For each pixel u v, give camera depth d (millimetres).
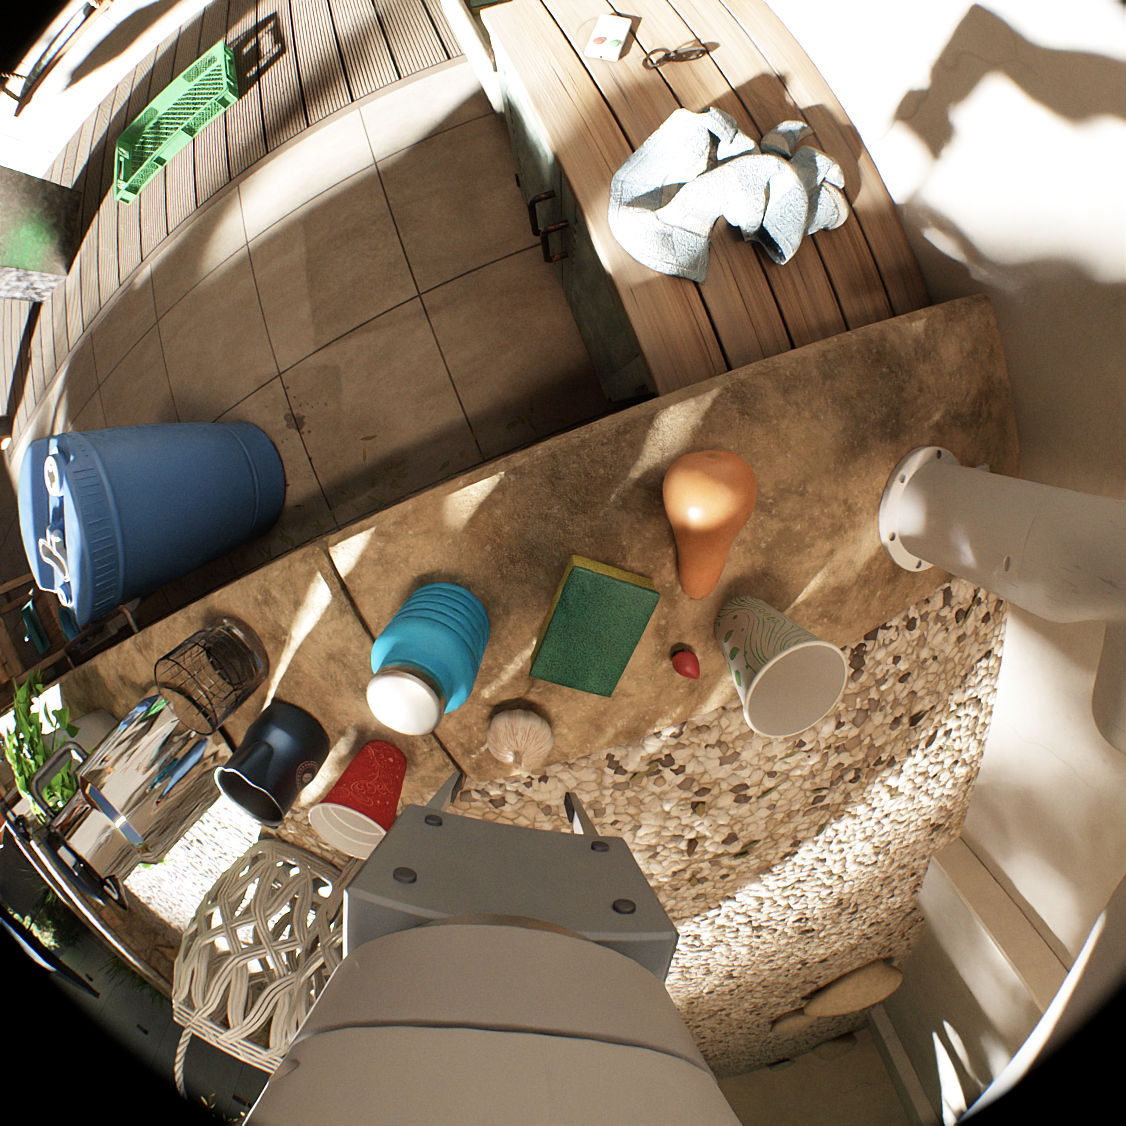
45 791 149
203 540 679
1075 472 274
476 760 373
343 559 328
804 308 406
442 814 119
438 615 279
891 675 421
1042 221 203
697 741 412
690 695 370
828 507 344
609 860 107
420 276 936
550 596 343
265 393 958
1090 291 186
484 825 119
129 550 462
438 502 324
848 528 349
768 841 470
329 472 1011
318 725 353
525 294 963
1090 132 95
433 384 990
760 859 479
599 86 346
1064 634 315
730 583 351
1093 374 218
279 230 870
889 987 551
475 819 122
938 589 402
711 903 501
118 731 235
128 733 240
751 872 483
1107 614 121
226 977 162
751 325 407
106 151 642
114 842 144
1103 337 191
